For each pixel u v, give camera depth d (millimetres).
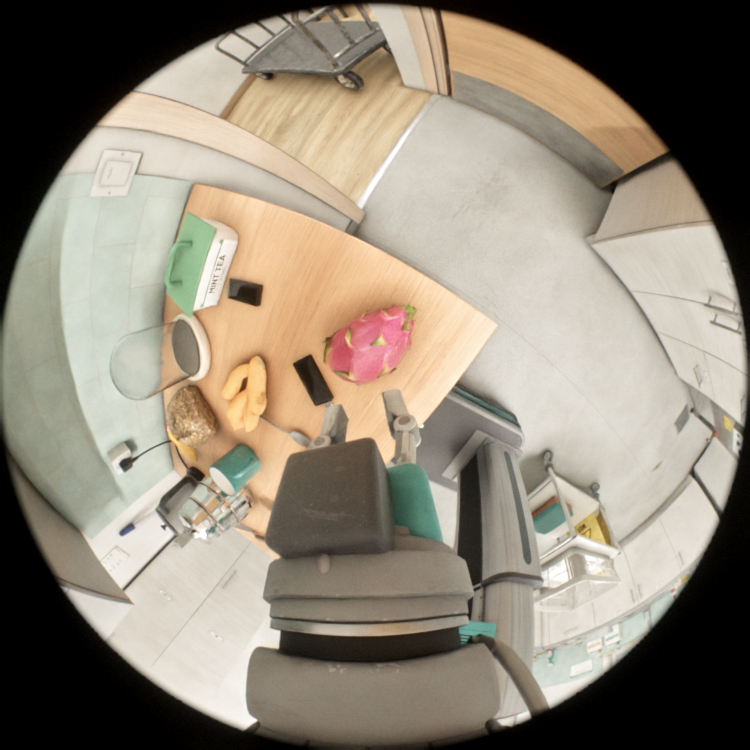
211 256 271
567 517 735
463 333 267
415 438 126
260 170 412
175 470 764
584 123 267
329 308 305
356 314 298
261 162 385
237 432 466
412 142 806
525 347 1034
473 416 961
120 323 318
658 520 802
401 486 77
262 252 303
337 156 928
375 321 233
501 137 655
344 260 276
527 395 1109
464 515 776
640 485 963
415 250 1036
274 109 827
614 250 529
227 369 407
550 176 663
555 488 931
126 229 218
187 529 379
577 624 816
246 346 371
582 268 791
